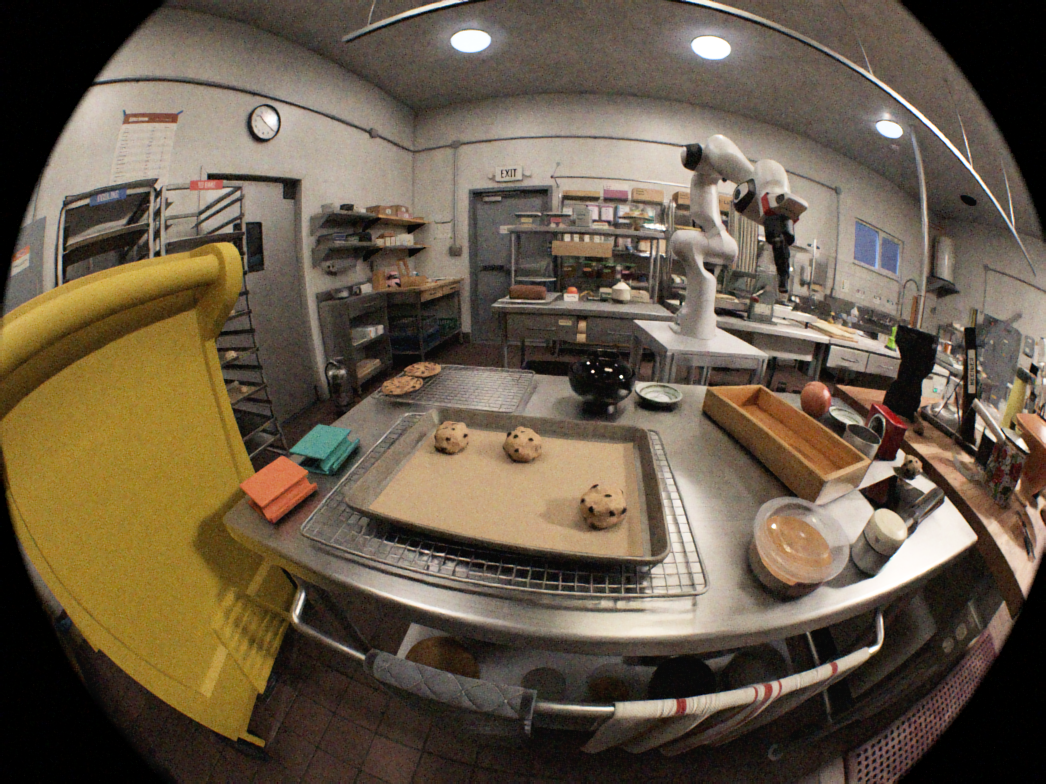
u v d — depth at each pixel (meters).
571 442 0.456
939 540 0.172
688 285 1.073
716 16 1.037
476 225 3.953
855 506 0.300
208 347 0.559
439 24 1.482
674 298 3.820
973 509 0.157
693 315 1.078
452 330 4.083
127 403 0.305
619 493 0.314
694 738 0.242
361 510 0.290
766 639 0.199
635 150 3.172
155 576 0.290
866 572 0.198
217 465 0.597
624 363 0.570
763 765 0.326
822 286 3.283
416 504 0.333
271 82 1.168
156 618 0.239
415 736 0.563
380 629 0.921
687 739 0.255
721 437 0.503
